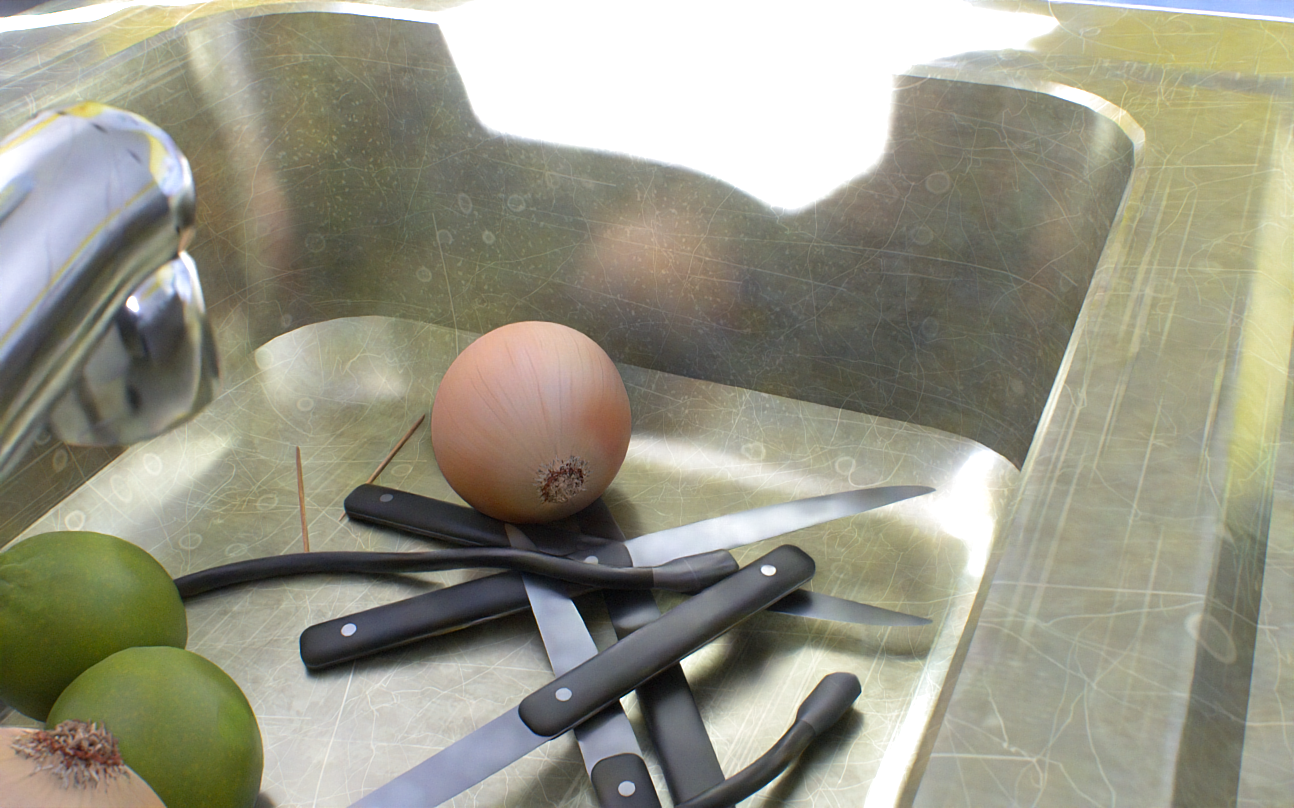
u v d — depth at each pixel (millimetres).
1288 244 342
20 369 132
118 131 145
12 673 406
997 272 468
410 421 582
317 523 527
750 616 451
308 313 595
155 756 367
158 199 146
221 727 383
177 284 151
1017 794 199
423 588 493
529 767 421
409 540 516
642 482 539
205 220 544
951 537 495
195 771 372
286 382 589
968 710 212
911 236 477
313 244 582
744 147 488
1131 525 248
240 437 565
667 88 489
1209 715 212
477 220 555
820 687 431
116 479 517
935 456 511
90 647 410
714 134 490
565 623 453
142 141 146
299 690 453
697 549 479
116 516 513
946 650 448
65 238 136
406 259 581
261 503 539
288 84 549
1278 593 240
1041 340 462
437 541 514
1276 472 269
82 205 138
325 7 534
